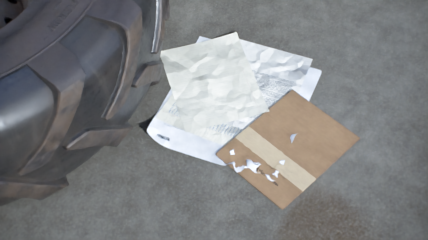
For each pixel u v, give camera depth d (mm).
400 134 1892
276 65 2032
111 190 1813
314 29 2109
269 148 1868
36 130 1597
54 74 1579
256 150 1865
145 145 1888
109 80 1685
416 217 1754
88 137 1705
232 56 2052
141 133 1909
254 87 1987
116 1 1701
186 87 1992
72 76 1587
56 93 1580
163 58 2056
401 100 1955
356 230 1736
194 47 2076
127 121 1898
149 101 1970
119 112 1786
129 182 1824
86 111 1669
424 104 1946
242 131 1900
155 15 1827
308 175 1820
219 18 2142
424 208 1767
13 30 1687
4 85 1573
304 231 1736
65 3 1704
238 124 1917
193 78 2010
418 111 1933
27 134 1590
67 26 1660
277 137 1887
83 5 1697
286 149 1866
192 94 1978
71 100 1599
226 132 1904
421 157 1850
